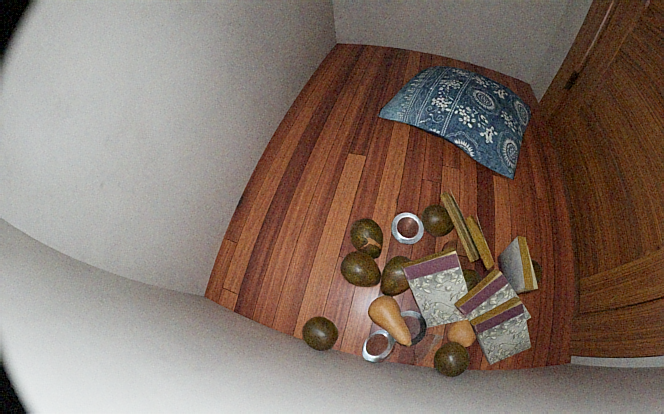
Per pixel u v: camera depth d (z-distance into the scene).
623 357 0.193
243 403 0.121
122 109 0.193
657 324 0.134
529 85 0.879
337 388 0.222
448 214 0.499
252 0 0.370
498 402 0.199
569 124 0.593
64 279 0.080
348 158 0.659
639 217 0.276
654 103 0.186
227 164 0.522
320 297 0.497
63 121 0.088
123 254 0.242
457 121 0.577
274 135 0.710
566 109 0.603
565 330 0.418
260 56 0.508
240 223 0.577
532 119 0.756
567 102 0.592
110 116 0.174
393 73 0.854
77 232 0.143
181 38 0.250
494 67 0.895
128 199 0.248
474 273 0.442
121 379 0.057
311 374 0.249
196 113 0.370
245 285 0.505
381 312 0.420
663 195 0.194
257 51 0.487
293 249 0.546
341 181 0.626
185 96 0.324
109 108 0.167
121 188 0.230
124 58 0.156
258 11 0.412
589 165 0.489
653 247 0.214
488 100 0.592
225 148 0.498
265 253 0.541
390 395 0.228
